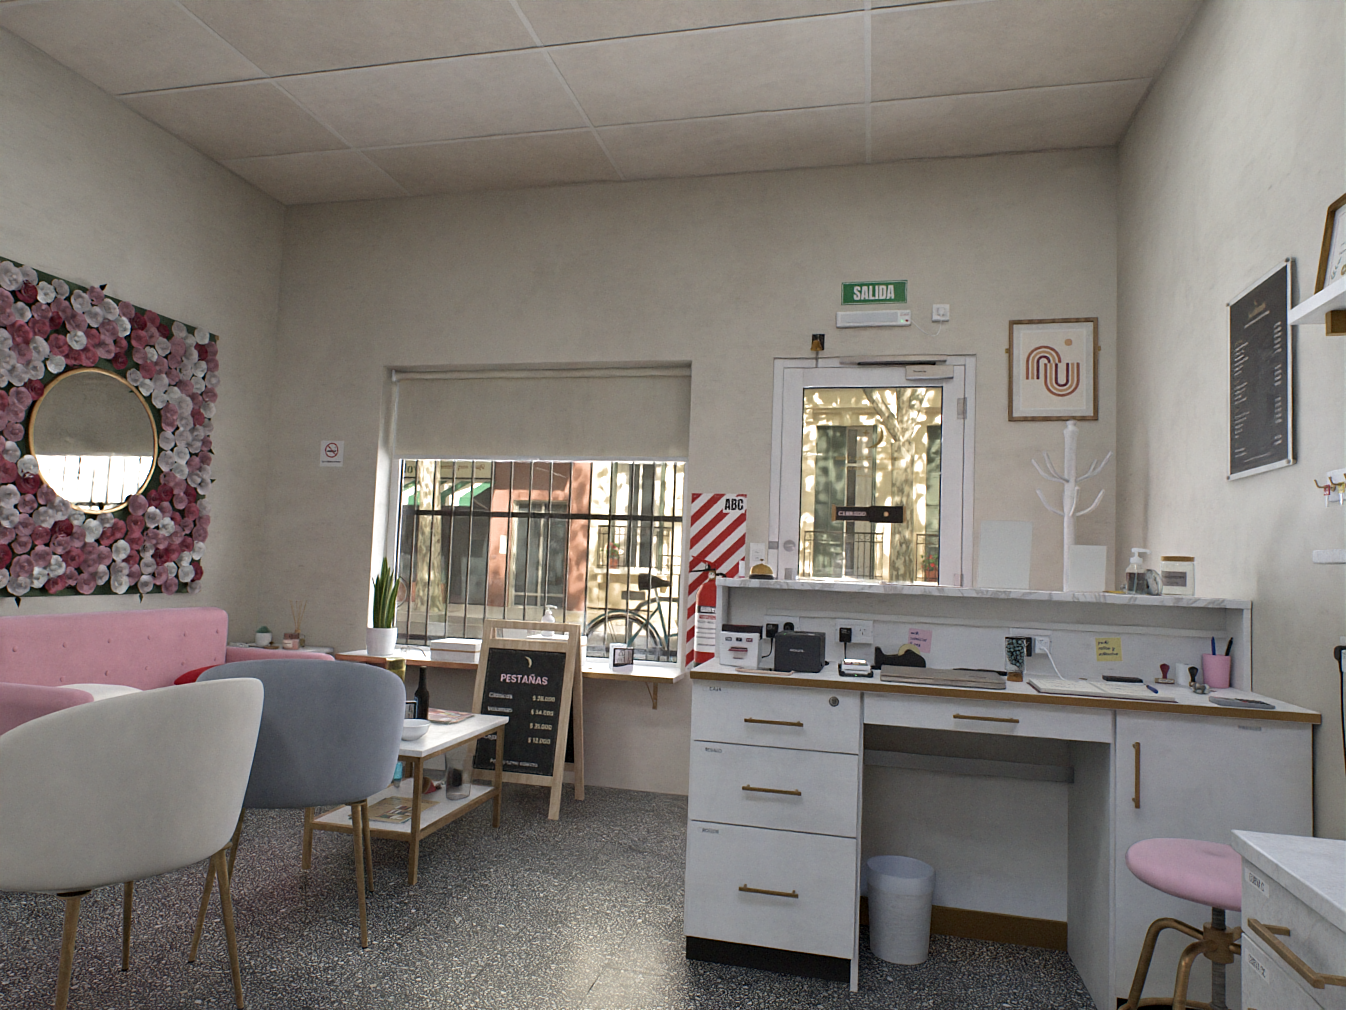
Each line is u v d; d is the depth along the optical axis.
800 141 3.885
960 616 2.658
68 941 1.687
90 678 3.392
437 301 4.569
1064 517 3.495
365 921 2.367
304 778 2.283
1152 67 3.227
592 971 2.276
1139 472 3.395
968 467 3.892
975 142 3.833
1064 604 2.590
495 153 4.115
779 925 2.260
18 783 1.652
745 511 4.097
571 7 3.010
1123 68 3.240
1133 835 2.078
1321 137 2.053
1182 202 2.985
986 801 2.603
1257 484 2.350
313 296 4.754
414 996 2.110
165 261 4.035
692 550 4.145
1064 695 2.121
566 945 2.424
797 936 2.247
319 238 4.771
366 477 4.597
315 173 4.408
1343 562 1.562
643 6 2.989
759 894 2.278
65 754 1.661
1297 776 2.006
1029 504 3.801
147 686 3.661
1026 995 2.238
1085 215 3.829
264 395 4.711
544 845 3.271
